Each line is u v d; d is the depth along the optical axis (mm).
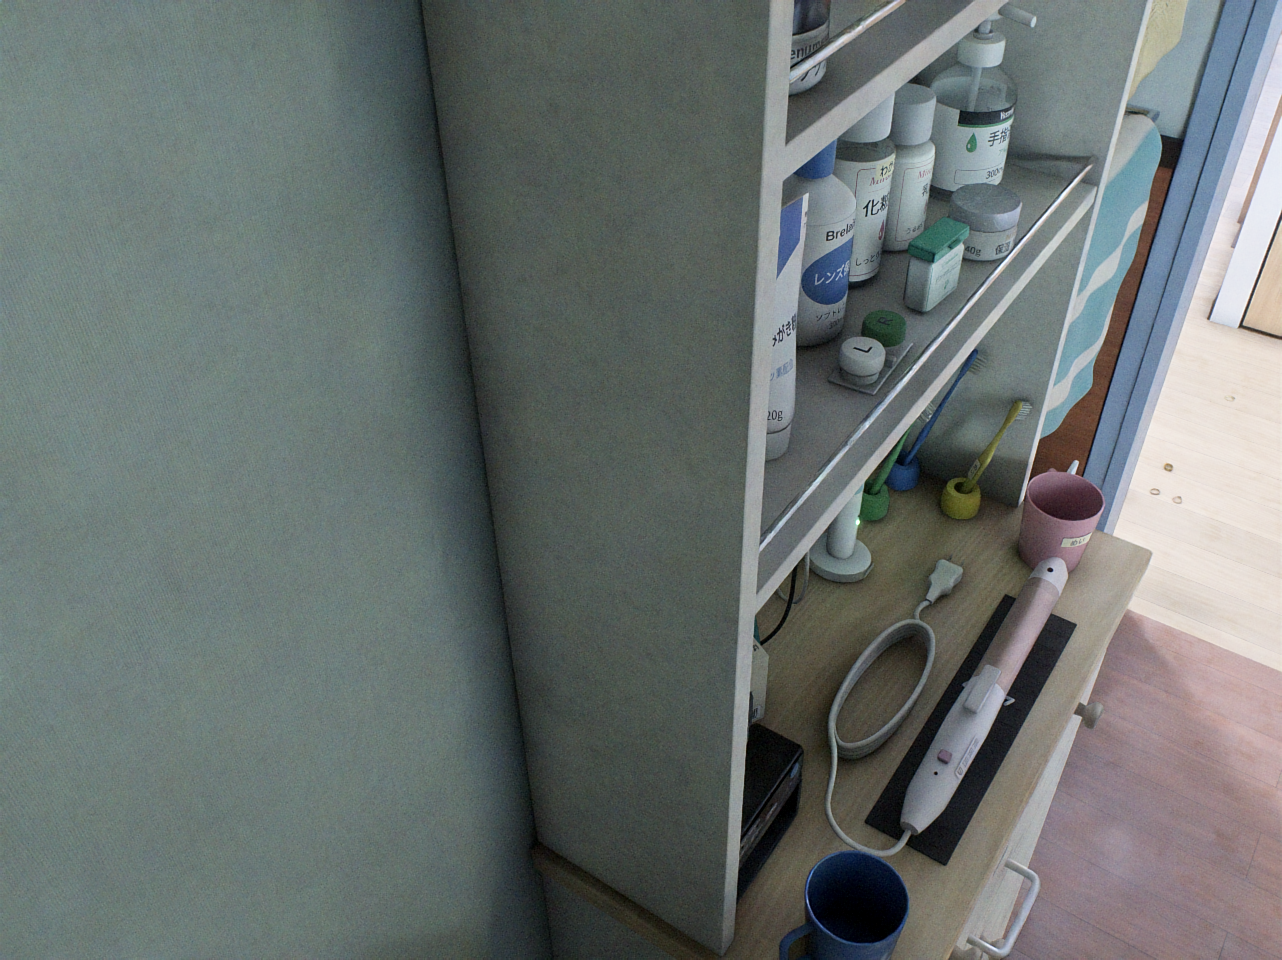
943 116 993
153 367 500
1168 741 2164
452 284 646
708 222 521
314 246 551
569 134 540
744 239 515
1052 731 1083
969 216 937
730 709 725
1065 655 1151
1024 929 1896
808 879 884
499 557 783
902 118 902
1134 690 2254
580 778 895
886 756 1066
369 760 750
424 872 865
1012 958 1860
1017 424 1247
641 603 717
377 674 722
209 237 500
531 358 646
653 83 496
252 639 615
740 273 527
